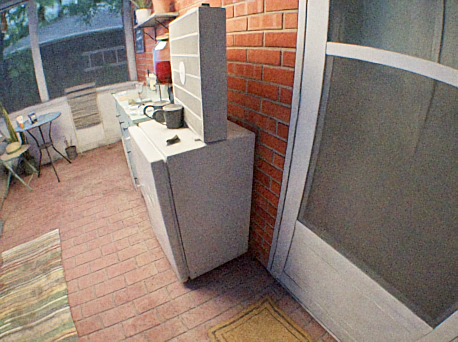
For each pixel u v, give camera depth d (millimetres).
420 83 400
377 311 695
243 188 1105
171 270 1333
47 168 2455
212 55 690
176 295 1188
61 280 1172
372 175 606
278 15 670
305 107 741
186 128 1031
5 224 1544
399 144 504
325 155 741
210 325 1042
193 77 785
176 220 980
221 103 799
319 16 551
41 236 1472
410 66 403
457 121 350
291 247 1078
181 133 978
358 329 801
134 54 2606
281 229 1093
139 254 1429
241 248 1364
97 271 1281
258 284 1256
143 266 1349
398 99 473
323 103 676
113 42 4045
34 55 1860
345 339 879
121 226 1644
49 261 1283
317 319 1044
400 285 589
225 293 1207
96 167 2440
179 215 960
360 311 774
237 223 1216
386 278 636
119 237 1547
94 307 1066
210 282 1271
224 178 1003
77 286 1167
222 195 1048
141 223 1681
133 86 2818
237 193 1099
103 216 1734
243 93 1007
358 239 712
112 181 2184
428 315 503
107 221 1685
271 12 692
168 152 817
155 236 1575
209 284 1258
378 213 620
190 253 1122
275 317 1068
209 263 1257
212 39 659
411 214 521
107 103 2734
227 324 1040
